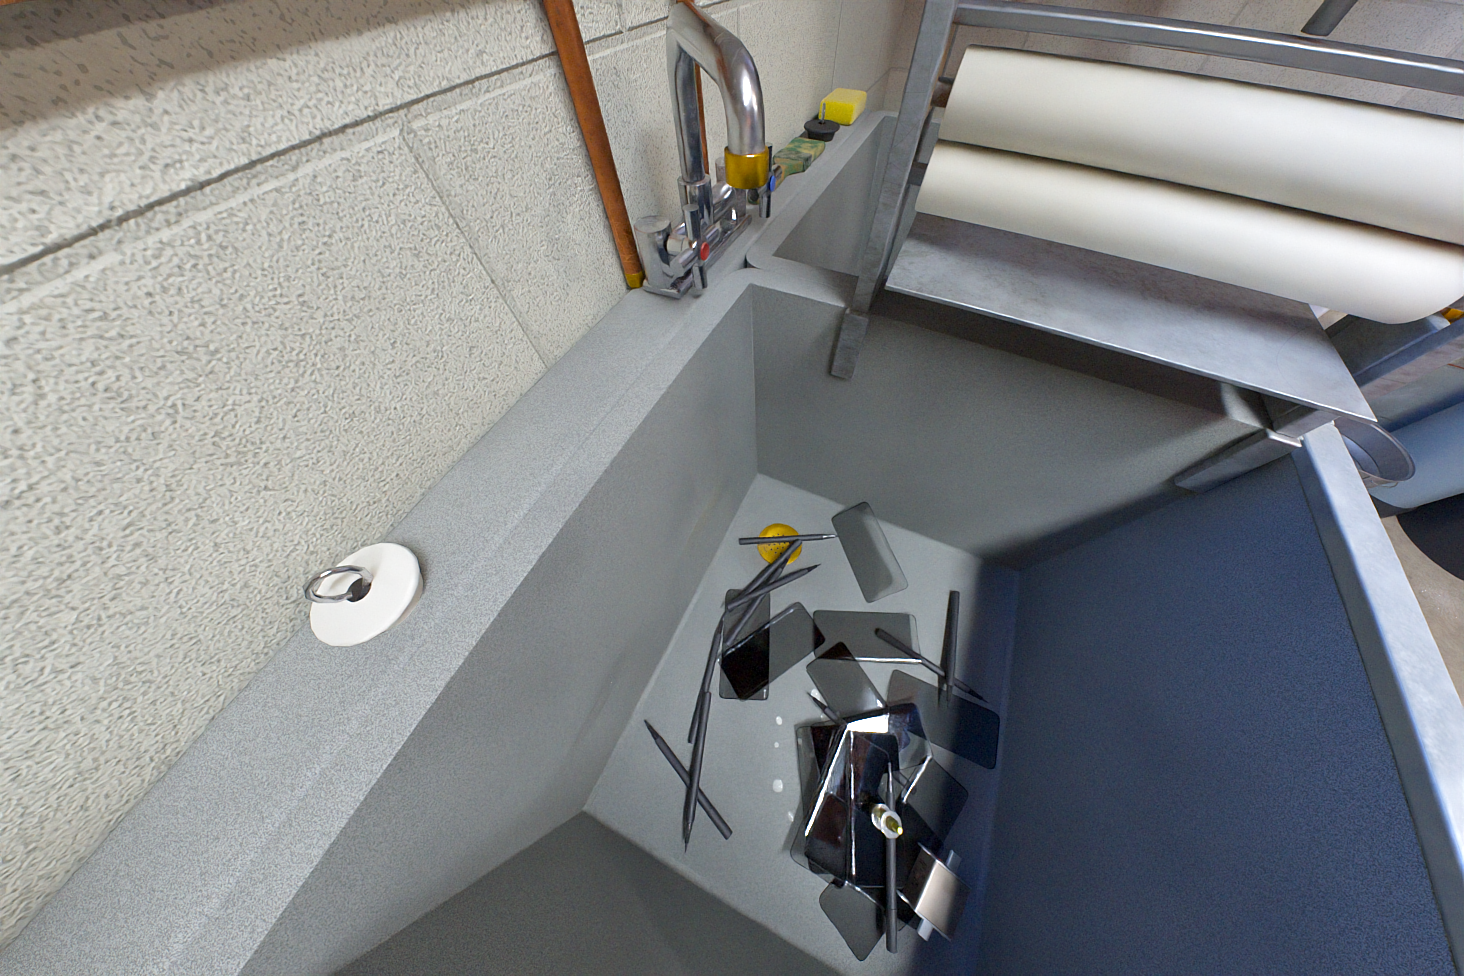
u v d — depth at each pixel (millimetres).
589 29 235
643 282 341
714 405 379
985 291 255
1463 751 156
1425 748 158
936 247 285
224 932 133
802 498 611
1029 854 337
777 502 607
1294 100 160
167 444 140
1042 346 307
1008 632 500
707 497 450
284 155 142
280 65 132
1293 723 206
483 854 256
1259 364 217
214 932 132
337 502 204
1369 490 1072
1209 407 272
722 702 462
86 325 115
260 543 178
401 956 188
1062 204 221
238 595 176
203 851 145
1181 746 258
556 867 305
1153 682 296
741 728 447
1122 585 364
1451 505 1024
